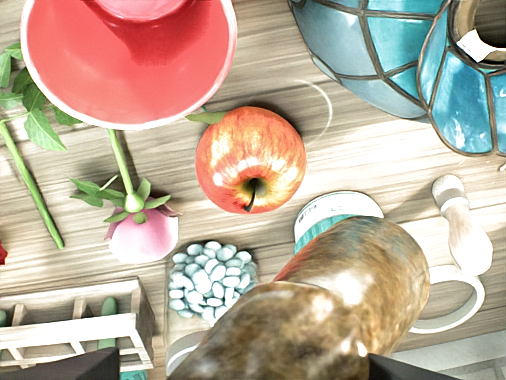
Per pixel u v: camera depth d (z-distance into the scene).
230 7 0.316
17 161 0.474
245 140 0.429
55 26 0.354
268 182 0.439
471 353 0.704
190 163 0.505
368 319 0.108
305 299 0.091
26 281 0.584
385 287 0.116
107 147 0.489
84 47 0.378
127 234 0.480
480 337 0.716
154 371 0.691
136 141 0.488
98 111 0.359
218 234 0.558
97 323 0.553
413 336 0.680
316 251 0.120
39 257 0.564
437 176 0.530
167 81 0.374
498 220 0.570
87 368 0.087
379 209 0.539
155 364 0.682
